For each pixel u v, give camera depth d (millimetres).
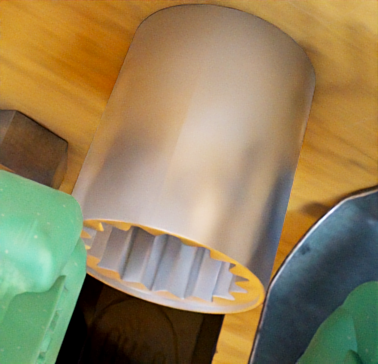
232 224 126
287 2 144
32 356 78
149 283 153
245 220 128
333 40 149
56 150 210
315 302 204
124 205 125
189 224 123
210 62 141
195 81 139
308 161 188
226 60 142
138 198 126
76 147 215
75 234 95
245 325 306
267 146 137
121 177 129
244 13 148
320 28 147
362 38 146
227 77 140
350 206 196
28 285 88
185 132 132
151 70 143
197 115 134
